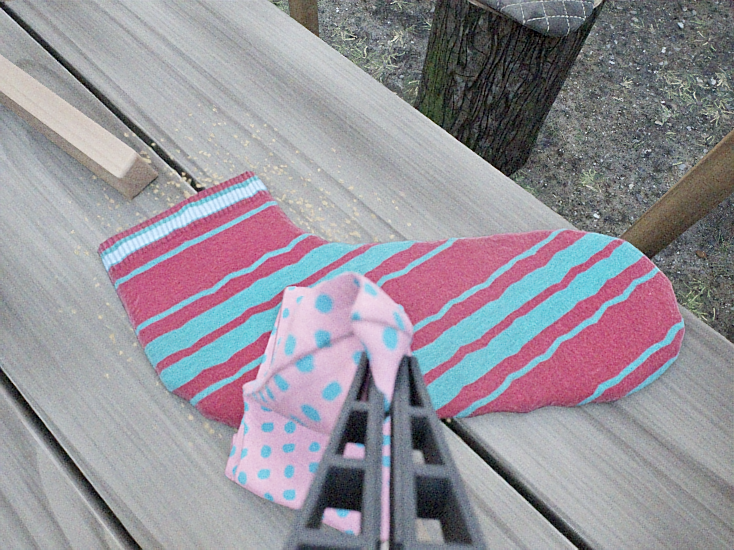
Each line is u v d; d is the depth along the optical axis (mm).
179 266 235
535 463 211
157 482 204
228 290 231
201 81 291
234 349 220
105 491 202
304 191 262
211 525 198
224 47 302
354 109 285
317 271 236
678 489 209
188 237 240
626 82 1488
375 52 1509
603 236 249
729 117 1445
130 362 224
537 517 203
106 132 245
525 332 227
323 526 199
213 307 227
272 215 247
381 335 95
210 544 196
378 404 91
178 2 316
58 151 268
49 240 247
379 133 279
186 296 229
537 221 259
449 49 1039
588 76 1493
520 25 913
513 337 226
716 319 1191
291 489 183
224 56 299
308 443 196
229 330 223
